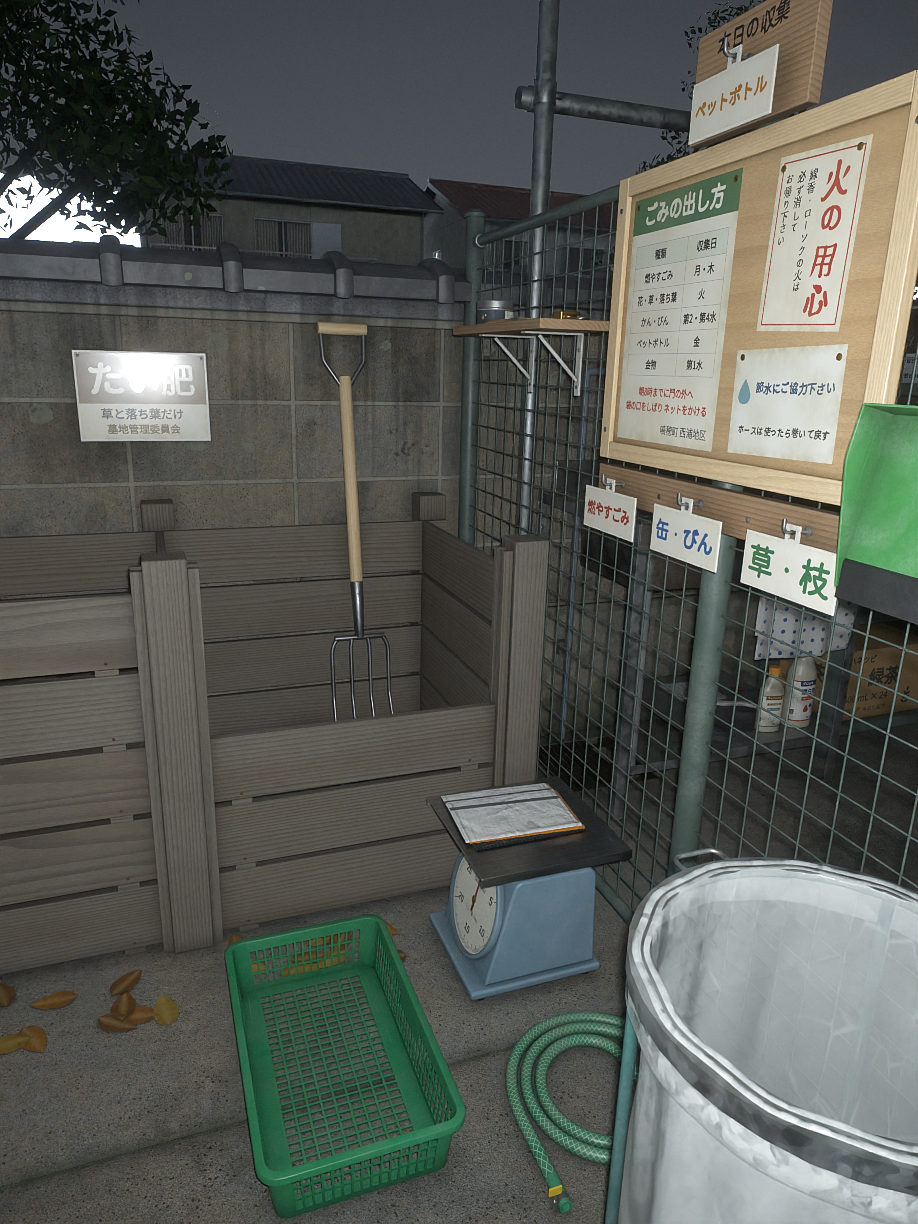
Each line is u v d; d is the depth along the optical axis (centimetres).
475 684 191.6
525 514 229.0
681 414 128.9
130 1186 117.2
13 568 189.2
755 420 113.4
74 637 142.8
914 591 85.7
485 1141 125.4
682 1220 114.4
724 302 117.5
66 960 158.8
